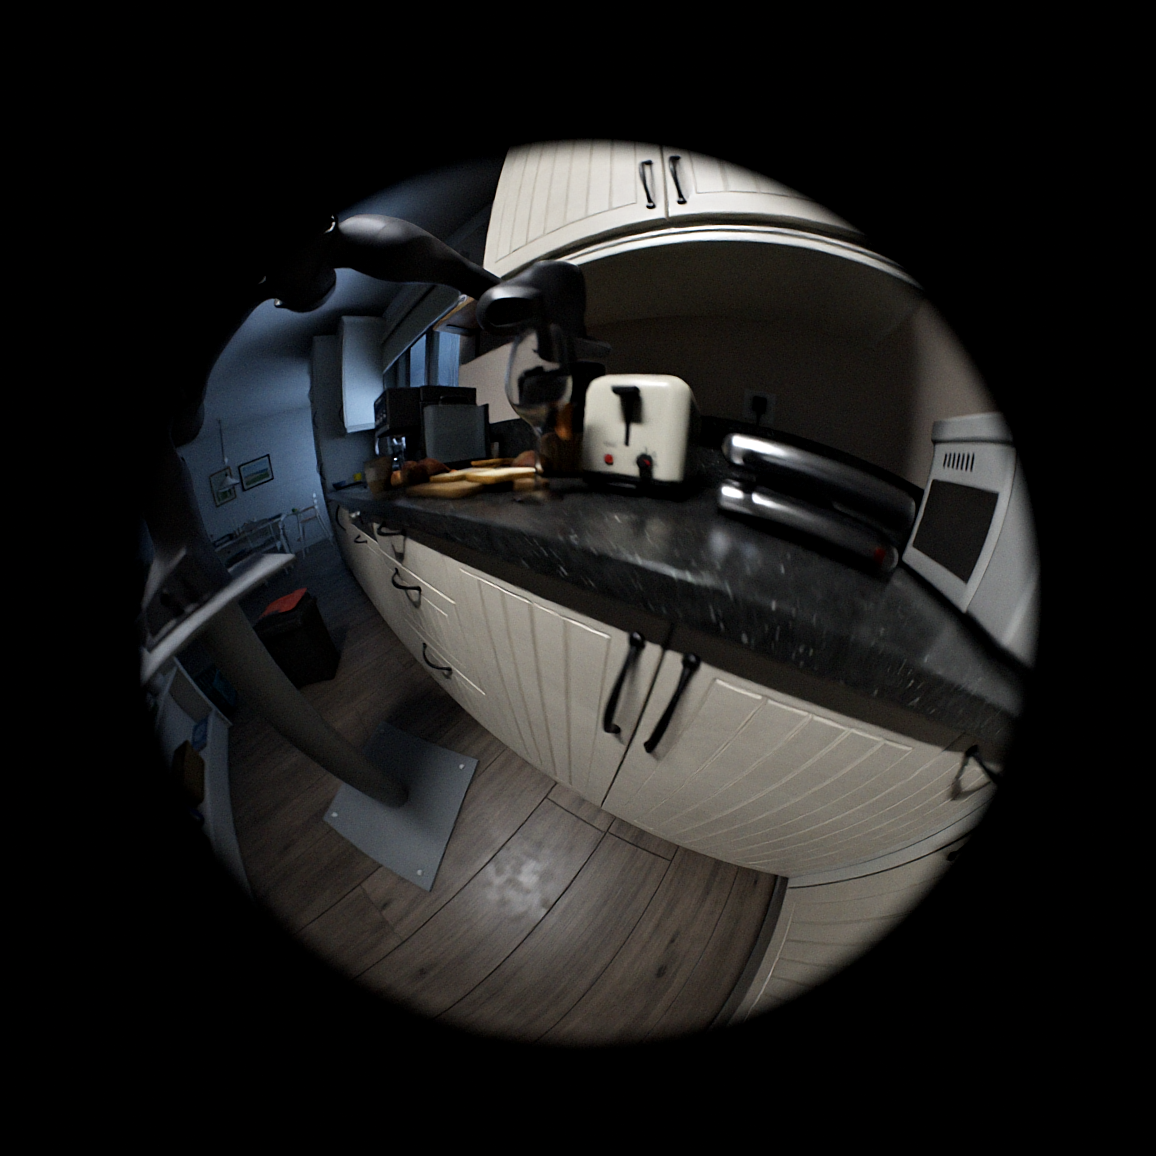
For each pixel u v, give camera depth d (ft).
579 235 0.512
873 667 0.298
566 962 0.720
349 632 4.214
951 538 0.419
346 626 4.362
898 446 0.819
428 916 0.878
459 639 1.552
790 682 0.491
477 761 2.549
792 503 0.778
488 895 1.251
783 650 0.419
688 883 1.388
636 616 0.679
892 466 0.930
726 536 0.742
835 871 0.580
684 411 0.892
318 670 2.896
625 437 1.043
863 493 0.446
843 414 1.032
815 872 0.723
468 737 2.850
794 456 0.673
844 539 0.660
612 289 1.053
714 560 0.559
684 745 0.813
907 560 0.814
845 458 1.168
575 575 0.644
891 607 0.415
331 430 4.070
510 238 0.599
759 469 0.660
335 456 4.540
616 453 1.105
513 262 0.734
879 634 0.316
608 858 1.714
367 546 2.458
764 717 0.573
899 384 0.553
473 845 1.692
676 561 0.537
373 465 1.587
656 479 1.088
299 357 2.540
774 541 0.773
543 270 0.554
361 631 4.302
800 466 0.554
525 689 1.298
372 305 2.351
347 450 4.793
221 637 0.443
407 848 1.430
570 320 0.821
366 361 3.330
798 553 0.693
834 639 0.343
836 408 1.046
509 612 1.023
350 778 1.281
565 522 0.743
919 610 0.407
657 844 1.818
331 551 8.495
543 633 0.953
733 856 1.143
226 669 0.465
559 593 0.804
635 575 0.548
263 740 1.604
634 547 0.592
